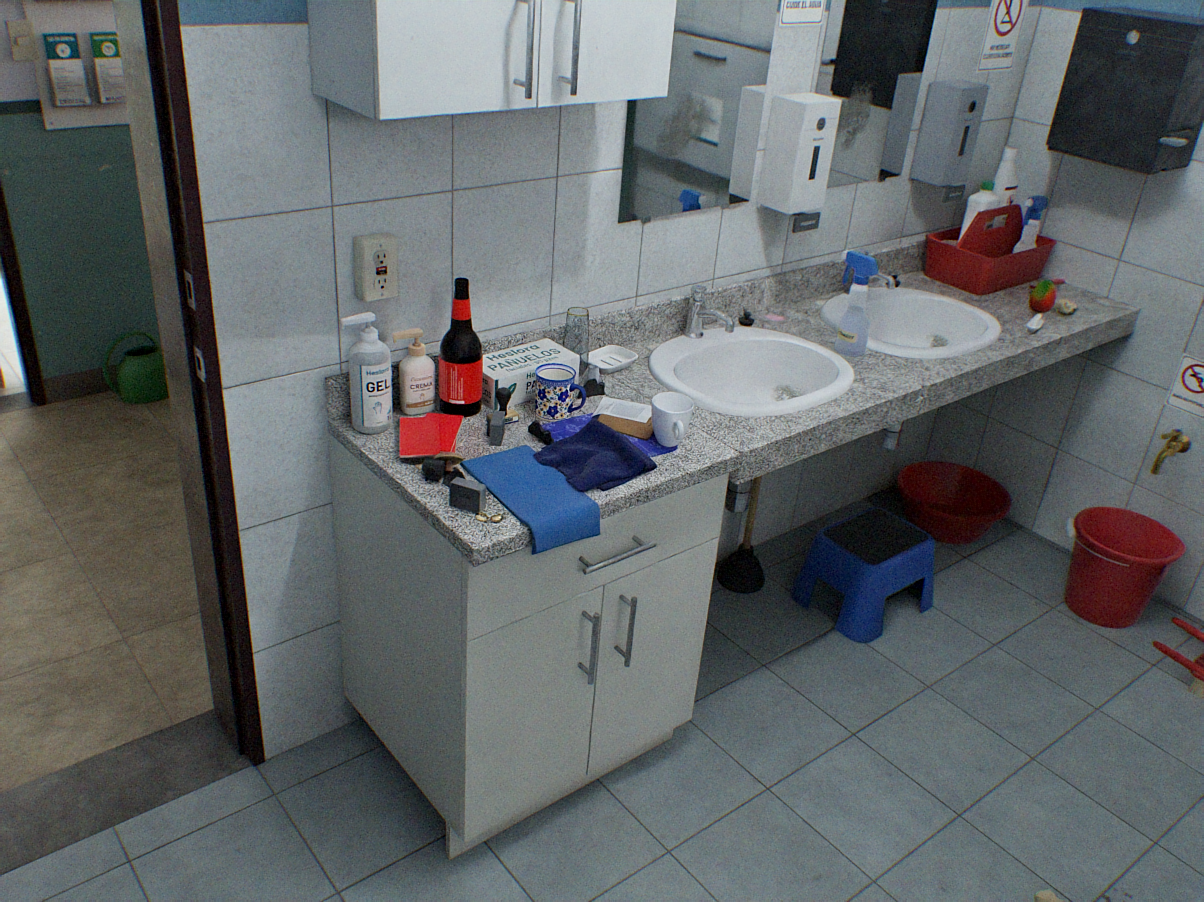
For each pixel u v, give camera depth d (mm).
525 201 2150
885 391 2365
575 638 2019
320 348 1997
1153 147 2639
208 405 1901
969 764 2502
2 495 3214
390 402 2019
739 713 2600
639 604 2104
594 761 2246
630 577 2046
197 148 1698
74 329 3686
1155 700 2753
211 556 2112
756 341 2552
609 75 1853
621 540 1979
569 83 1768
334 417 2059
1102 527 3111
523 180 2127
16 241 3451
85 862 2095
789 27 2406
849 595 2867
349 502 2091
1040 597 3124
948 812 2367
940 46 2780
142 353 3825
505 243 2164
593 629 1977
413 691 2080
